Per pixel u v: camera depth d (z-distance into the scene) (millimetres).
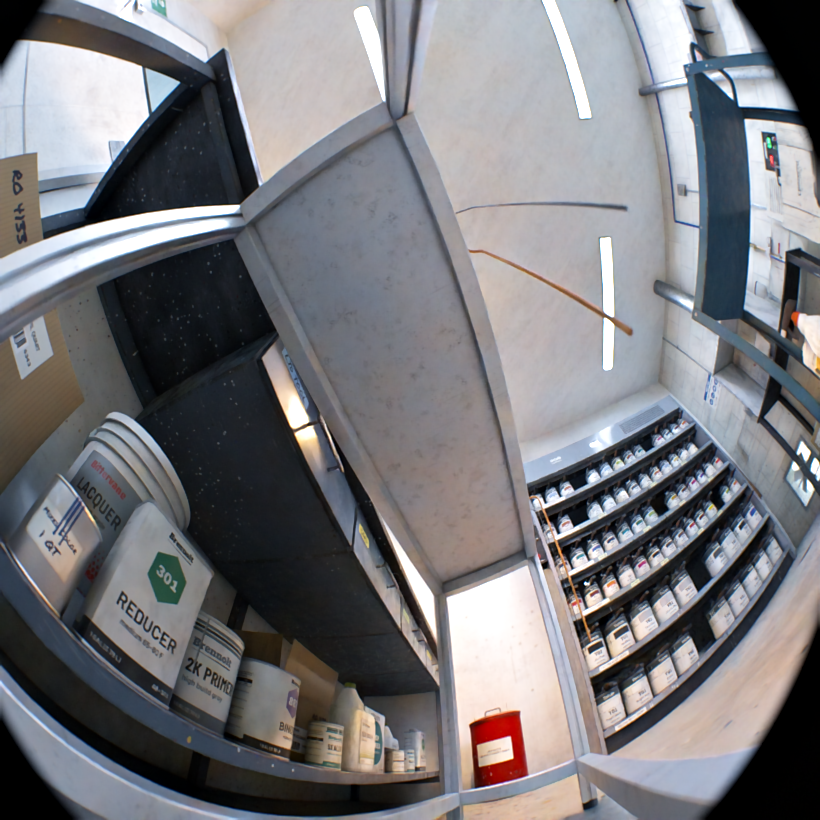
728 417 1440
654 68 1036
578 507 1861
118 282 608
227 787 443
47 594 108
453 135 1886
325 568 781
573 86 1513
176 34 728
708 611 709
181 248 307
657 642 839
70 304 471
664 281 2177
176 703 250
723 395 1502
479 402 634
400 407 642
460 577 910
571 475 2069
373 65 1606
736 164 291
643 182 1790
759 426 987
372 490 691
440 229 459
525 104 1702
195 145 483
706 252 466
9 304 64
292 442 603
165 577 305
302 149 1942
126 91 522
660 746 241
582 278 2292
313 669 746
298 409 638
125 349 649
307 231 496
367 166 448
